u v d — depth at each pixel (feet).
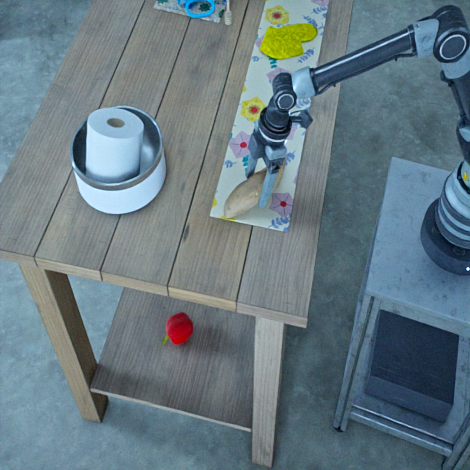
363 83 9.357
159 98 5.079
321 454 6.367
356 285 7.442
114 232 4.360
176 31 5.539
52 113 4.997
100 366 6.128
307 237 4.297
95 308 7.330
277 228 4.331
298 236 4.303
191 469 6.306
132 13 5.683
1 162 8.604
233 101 5.047
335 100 5.031
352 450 6.387
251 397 5.926
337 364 6.894
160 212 4.438
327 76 3.678
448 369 5.949
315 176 4.598
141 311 6.453
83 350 5.717
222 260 4.204
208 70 5.255
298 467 6.301
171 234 4.330
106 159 4.204
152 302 6.508
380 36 9.932
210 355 6.168
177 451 6.405
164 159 4.558
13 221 4.414
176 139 4.826
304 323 4.009
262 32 5.497
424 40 3.519
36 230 4.368
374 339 6.328
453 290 4.697
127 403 6.691
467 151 4.091
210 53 5.373
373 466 6.301
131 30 5.555
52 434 6.533
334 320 7.190
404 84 9.323
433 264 4.824
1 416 6.653
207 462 6.340
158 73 5.243
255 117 4.929
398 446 6.407
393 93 9.225
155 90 5.131
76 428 6.559
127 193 4.298
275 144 3.954
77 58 5.356
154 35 5.513
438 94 9.189
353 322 7.173
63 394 6.764
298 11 5.645
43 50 9.872
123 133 4.197
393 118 8.947
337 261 7.632
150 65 5.299
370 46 3.609
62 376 6.876
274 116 3.838
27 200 4.516
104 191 4.269
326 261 7.634
